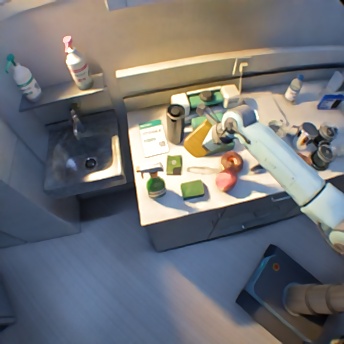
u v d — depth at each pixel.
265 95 1.100
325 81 1.178
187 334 1.364
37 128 1.076
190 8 0.753
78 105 1.008
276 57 0.964
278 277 1.289
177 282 1.525
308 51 0.959
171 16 0.766
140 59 0.895
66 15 0.673
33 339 1.347
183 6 0.742
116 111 1.114
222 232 1.446
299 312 1.107
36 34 0.695
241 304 1.331
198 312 1.426
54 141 1.071
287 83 1.169
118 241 1.680
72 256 1.635
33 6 0.610
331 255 1.540
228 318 1.397
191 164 0.941
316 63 1.035
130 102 1.059
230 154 0.909
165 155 0.969
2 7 0.565
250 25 0.853
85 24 0.718
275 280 1.282
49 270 1.586
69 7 0.654
